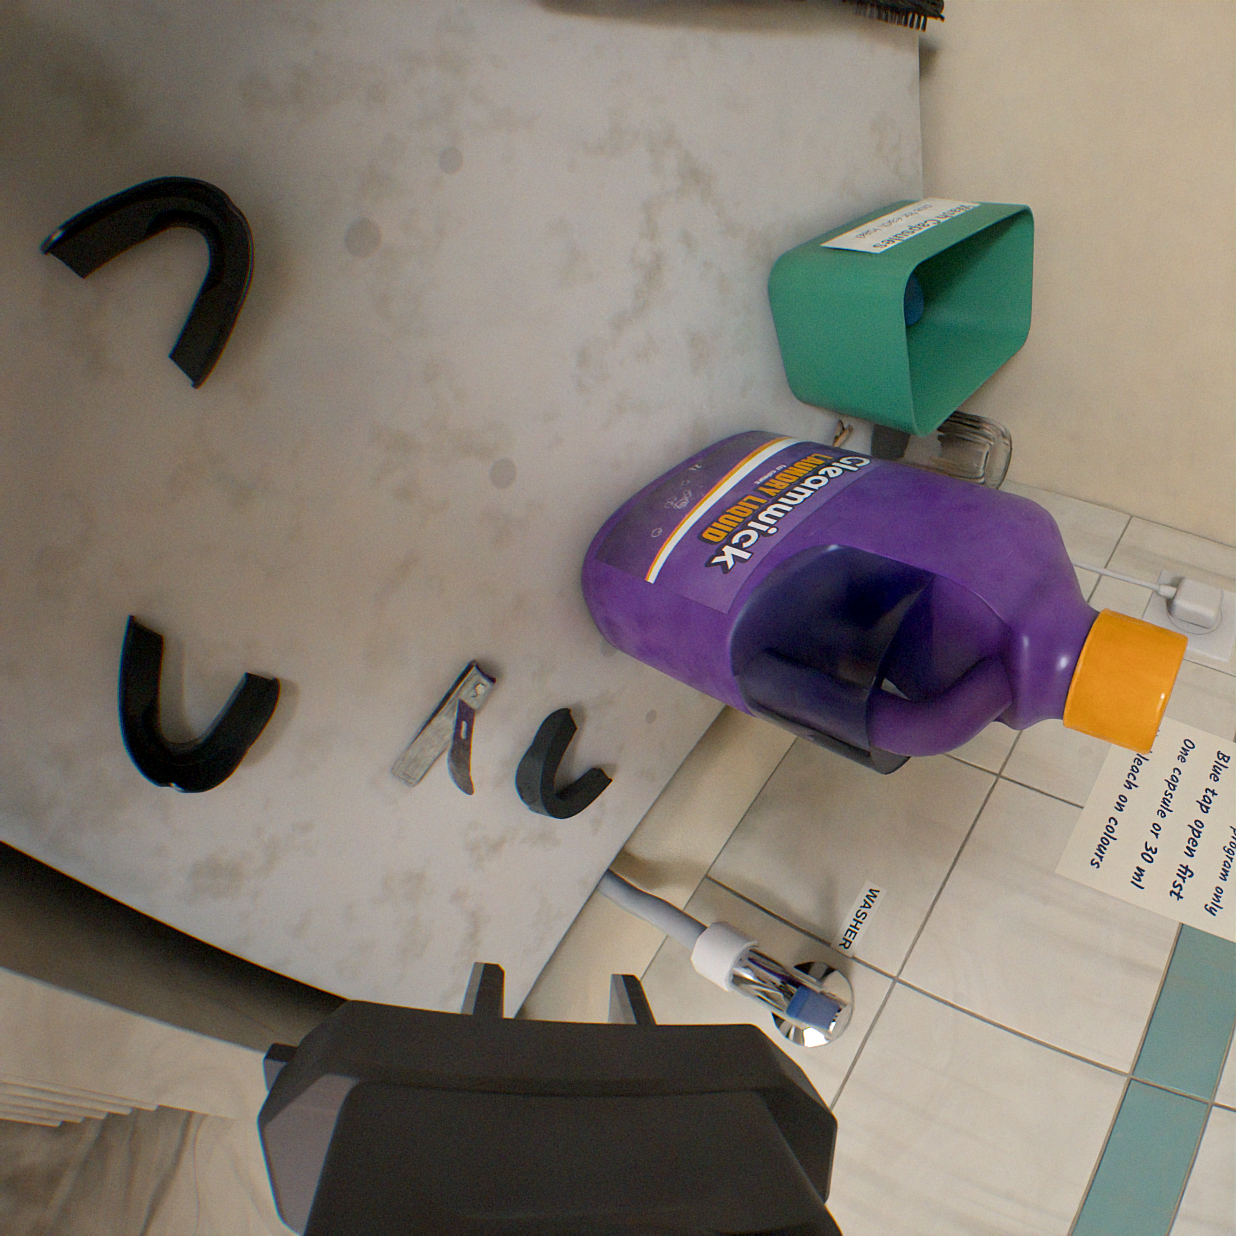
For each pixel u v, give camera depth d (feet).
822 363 1.111
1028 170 1.355
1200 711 1.634
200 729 0.332
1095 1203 0.951
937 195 1.472
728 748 1.491
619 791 1.093
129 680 0.241
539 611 0.816
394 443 0.512
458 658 0.691
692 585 0.815
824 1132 0.383
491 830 0.804
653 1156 0.253
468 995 0.353
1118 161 1.274
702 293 0.896
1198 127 1.155
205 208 0.191
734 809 1.395
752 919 1.224
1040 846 1.387
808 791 1.420
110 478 0.192
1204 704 1.648
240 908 0.382
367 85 0.279
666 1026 0.375
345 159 0.305
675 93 0.650
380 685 0.575
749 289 0.990
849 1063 1.074
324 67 0.226
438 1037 0.247
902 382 1.079
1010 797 1.454
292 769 0.459
